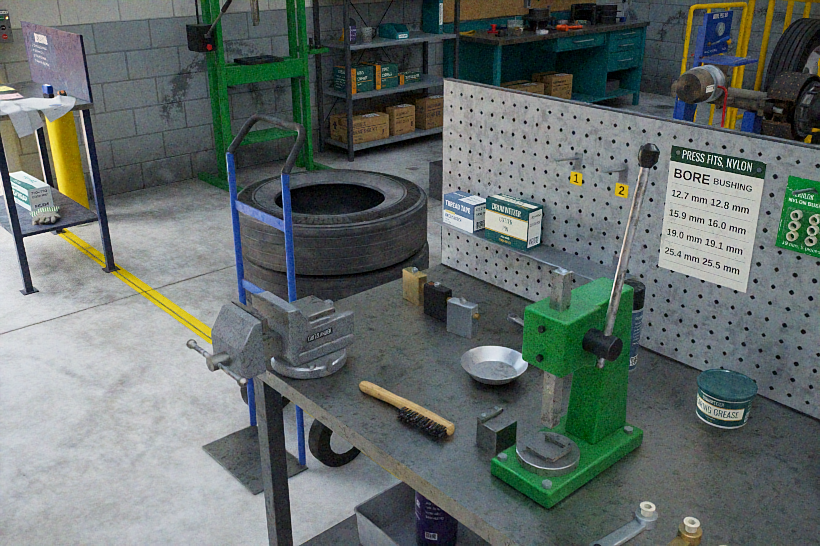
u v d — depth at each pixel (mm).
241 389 3187
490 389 1750
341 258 3791
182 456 3015
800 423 1630
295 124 2558
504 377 1769
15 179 4772
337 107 7099
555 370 1335
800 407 1660
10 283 4481
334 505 2759
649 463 1508
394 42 6729
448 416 1653
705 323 1775
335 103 7074
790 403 1674
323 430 2832
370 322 2047
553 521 1361
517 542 1314
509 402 1702
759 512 1382
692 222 1730
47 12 5284
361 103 7267
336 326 1823
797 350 1631
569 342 1314
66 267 4692
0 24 5068
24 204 4683
